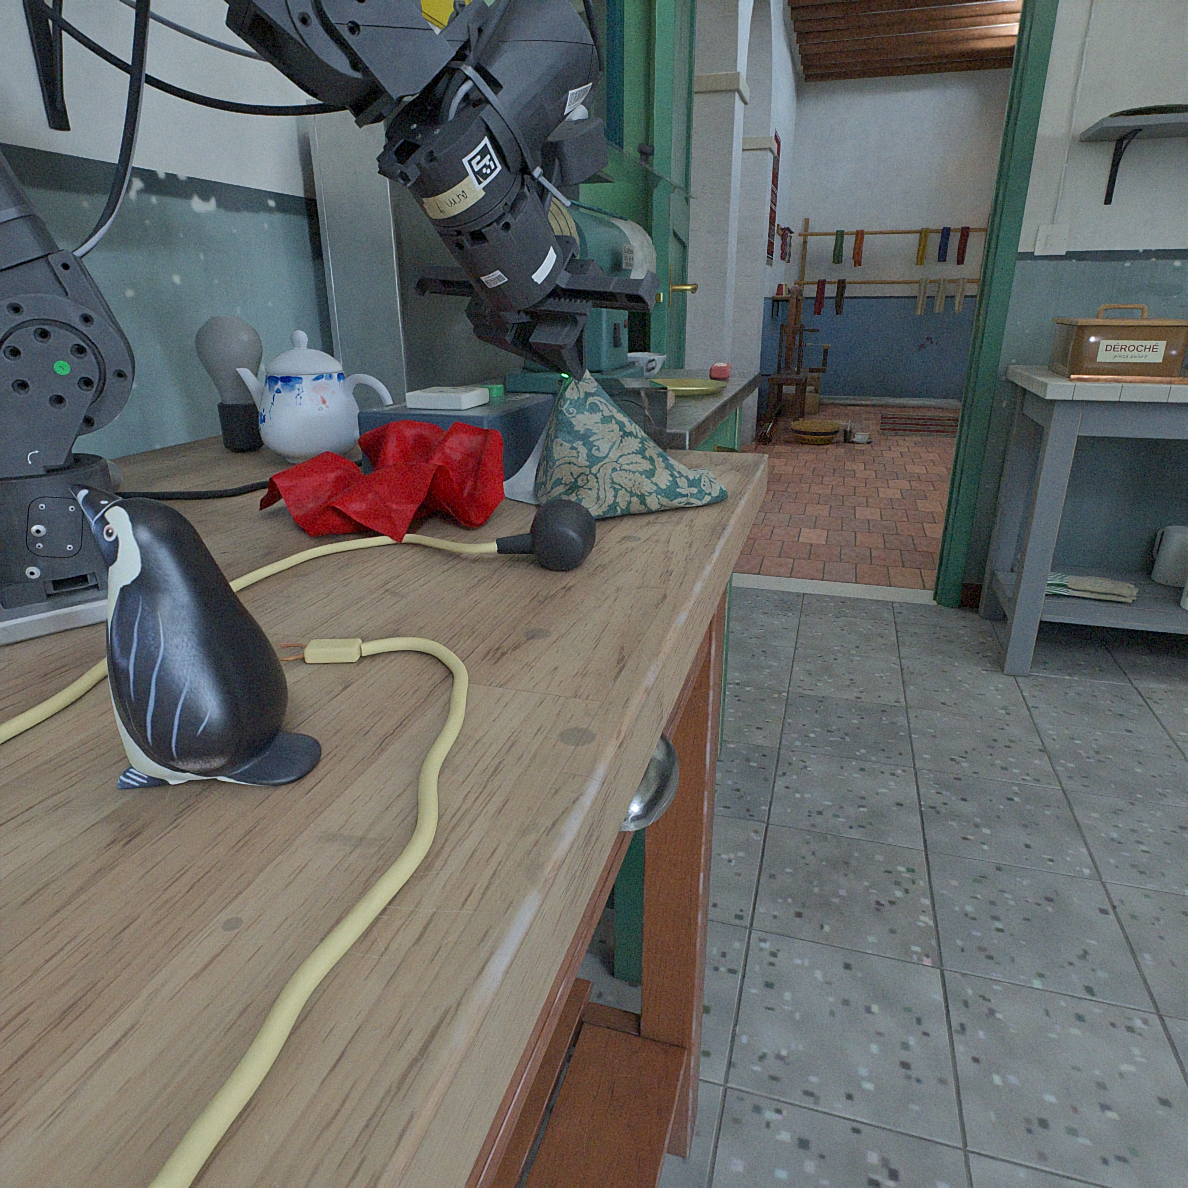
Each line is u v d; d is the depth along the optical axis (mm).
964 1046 1134
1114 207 2245
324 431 704
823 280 7525
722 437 1424
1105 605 2225
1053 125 2223
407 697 301
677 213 1965
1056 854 1523
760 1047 1135
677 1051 917
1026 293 2374
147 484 652
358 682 313
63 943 187
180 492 599
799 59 6757
